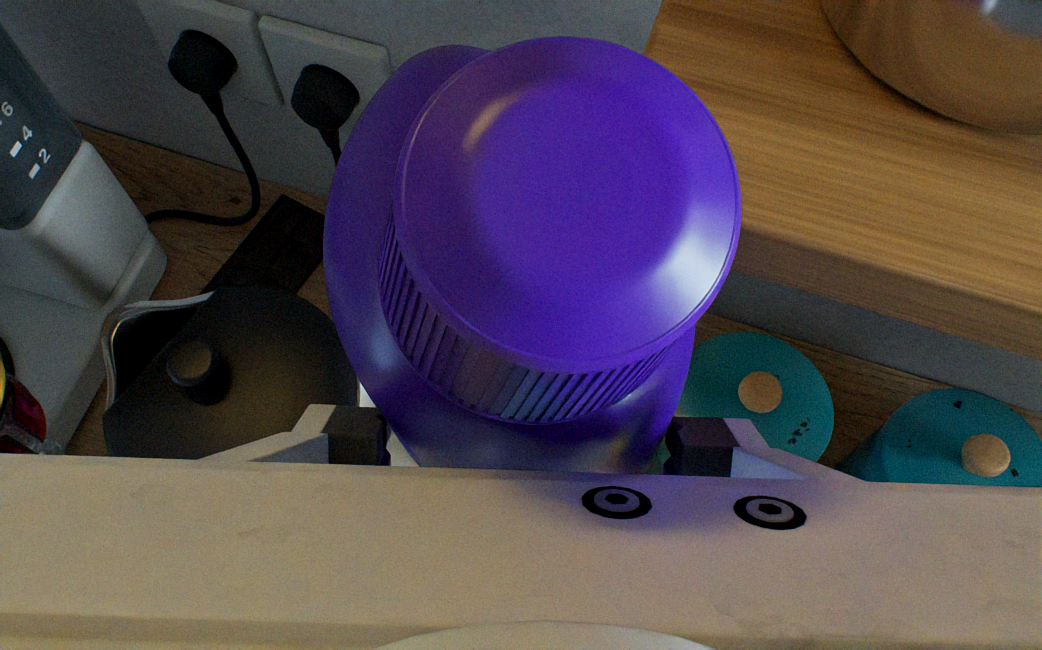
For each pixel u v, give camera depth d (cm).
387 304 12.1
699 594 9.0
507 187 8.7
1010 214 21.6
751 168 22.2
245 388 41.8
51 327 63.4
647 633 6.1
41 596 8.6
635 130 8.9
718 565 9.5
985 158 22.3
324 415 16.0
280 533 9.9
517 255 8.7
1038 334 21.4
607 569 9.4
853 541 10.1
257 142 69.3
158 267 67.9
